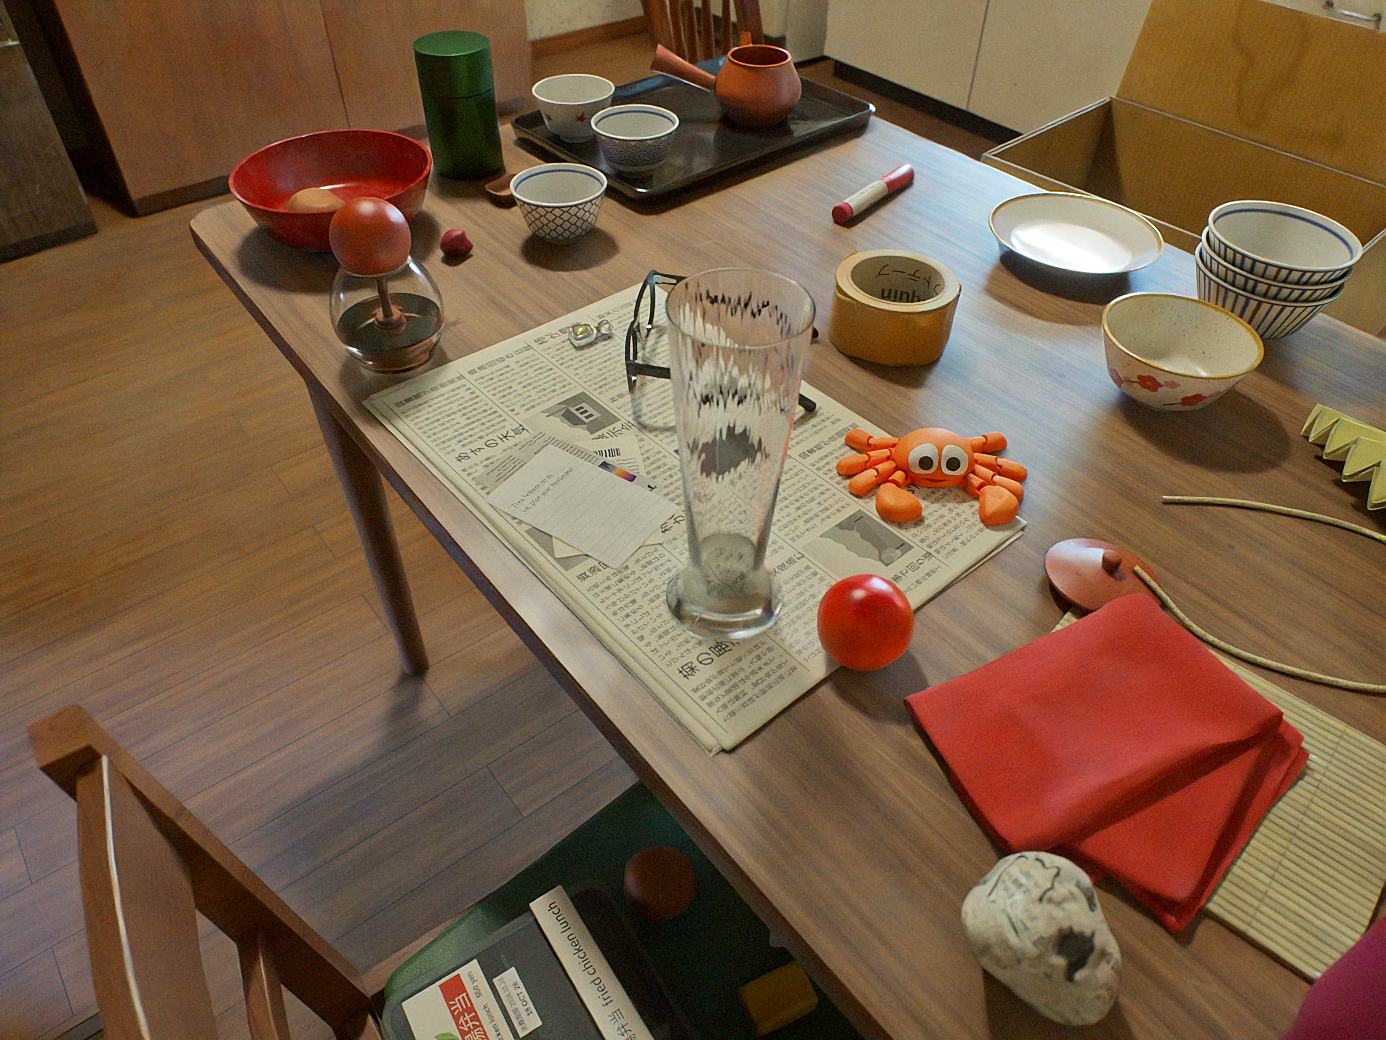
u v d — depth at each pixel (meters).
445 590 1.578
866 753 0.534
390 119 2.747
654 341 0.821
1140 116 1.312
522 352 0.807
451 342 0.821
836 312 0.801
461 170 1.038
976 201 1.025
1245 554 0.648
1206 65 1.227
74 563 1.612
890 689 0.565
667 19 1.638
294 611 1.542
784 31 3.209
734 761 0.529
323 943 0.680
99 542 1.648
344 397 0.764
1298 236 0.829
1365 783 0.517
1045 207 0.982
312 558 1.627
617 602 0.609
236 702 1.414
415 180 0.975
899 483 0.679
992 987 0.443
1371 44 1.092
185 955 0.460
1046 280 0.907
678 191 1.009
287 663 1.467
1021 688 0.539
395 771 1.335
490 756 1.354
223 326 2.138
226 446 1.837
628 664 0.574
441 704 1.417
